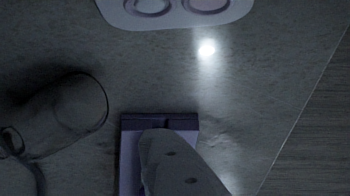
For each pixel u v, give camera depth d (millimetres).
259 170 700
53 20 476
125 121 590
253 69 540
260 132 630
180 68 535
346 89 2617
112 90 559
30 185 711
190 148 141
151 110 589
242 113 599
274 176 3280
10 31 484
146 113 593
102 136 626
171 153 140
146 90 561
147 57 521
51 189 722
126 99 572
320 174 3279
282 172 3245
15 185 710
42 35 491
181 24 473
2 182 702
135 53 516
